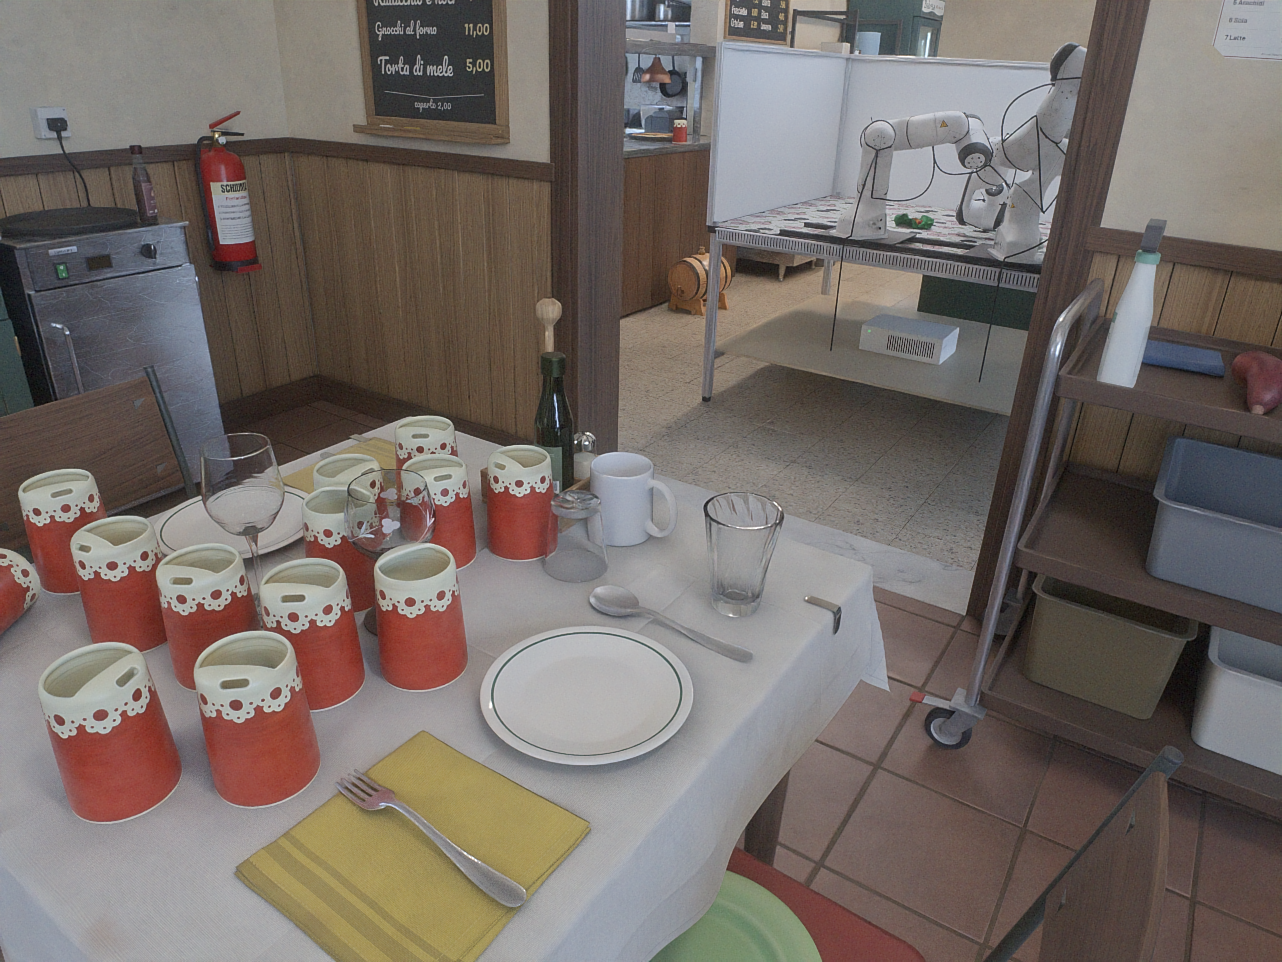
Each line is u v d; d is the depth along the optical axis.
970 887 1.526
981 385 3.323
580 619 0.944
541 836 0.674
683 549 1.088
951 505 2.899
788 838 1.618
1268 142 1.616
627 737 0.767
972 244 3.130
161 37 2.686
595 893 0.633
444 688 0.832
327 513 0.957
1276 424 1.306
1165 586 1.541
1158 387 1.490
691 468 3.095
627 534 1.080
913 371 3.448
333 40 2.865
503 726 0.764
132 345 2.429
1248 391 1.394
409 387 3.257
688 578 1.027
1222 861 1.585
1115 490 1.900
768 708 0.858
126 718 0.646
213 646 0.687
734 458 3.186
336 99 2.951
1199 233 1.731
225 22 2.842
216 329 3.117
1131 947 0.546
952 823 1.661
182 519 1.087
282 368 3.395
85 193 2.626
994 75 3.813
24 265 2.167
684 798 0.729
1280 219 1.647
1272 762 1.573
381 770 0.728
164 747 0.686
